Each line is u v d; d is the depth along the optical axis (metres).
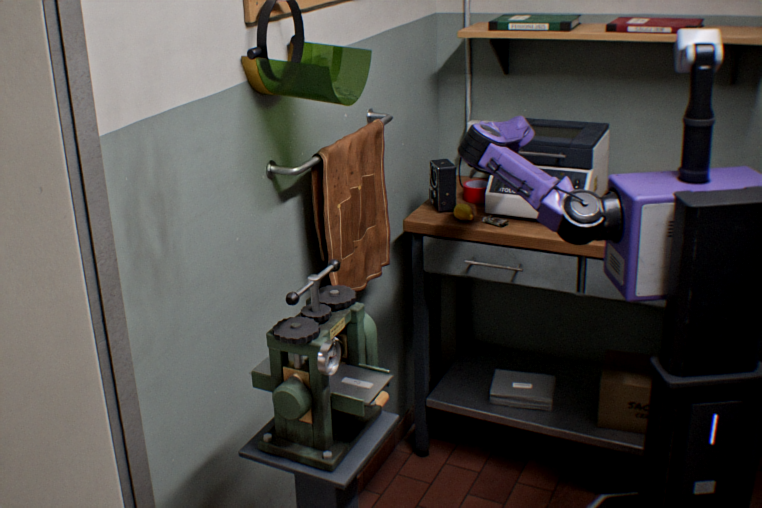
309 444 1.606
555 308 2.925
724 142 2.451
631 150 2.616
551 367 2.874
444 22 2.830
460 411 2.706
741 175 1.750
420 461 2.825
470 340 3.112
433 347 3.165
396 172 2.682
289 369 1.576
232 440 2.011
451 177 2.571
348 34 2.301
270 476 2.191
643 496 1.823
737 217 1.563
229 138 1.867
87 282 1.528
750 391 1.666
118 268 1.597
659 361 1.749
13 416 0.200
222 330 1.924
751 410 1.680
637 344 2.796
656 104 2.530
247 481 2.092
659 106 2.527
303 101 2.129
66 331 0.213
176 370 1.789
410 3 2.642
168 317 1.746
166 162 1.688
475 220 2.524
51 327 0.208
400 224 2.755
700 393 1.673
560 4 2.599
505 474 2.712
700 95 1.667
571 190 1.811
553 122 2.633
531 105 2.753
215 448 1.950
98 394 0.226
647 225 1.697
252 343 2.042
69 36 1.417
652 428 1.763
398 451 2.891
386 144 2.593
